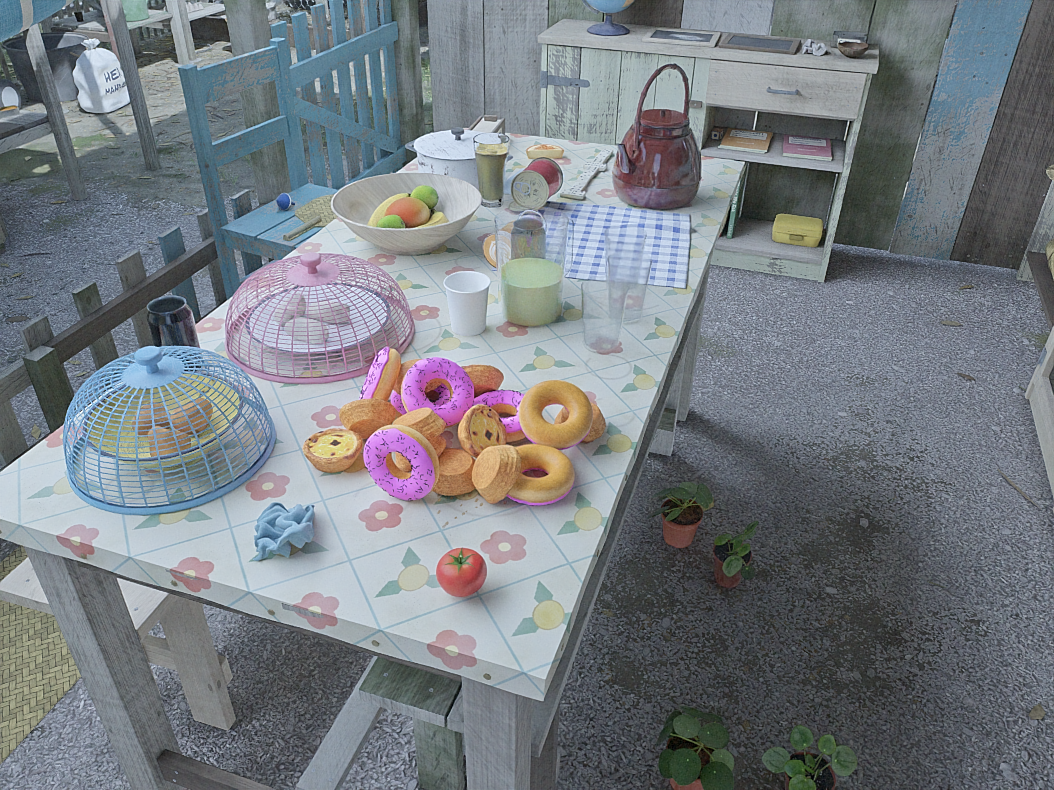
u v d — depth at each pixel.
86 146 4.557
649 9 3.318
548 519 1.100
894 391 2.736
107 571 1.165
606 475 1.173
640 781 1.636
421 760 1.565
